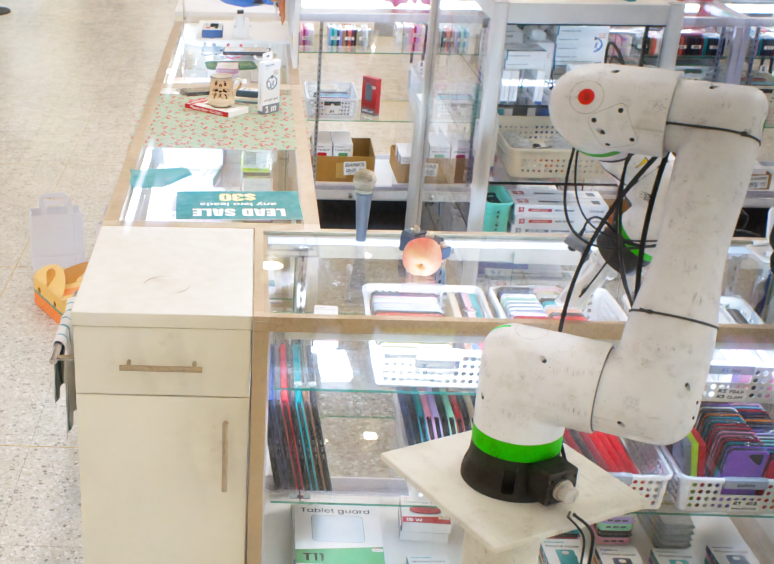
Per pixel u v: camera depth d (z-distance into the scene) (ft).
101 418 7.771
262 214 9.093
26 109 24.447
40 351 14.072
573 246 7.302
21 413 12.691
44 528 10.739
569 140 5.814
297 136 11.115
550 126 11.695
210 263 8.177
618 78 5.556
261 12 16.355
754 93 5.362
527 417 5.689
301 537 8.915
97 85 26.397
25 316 14.991
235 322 7.401
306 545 8.822
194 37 16.555
